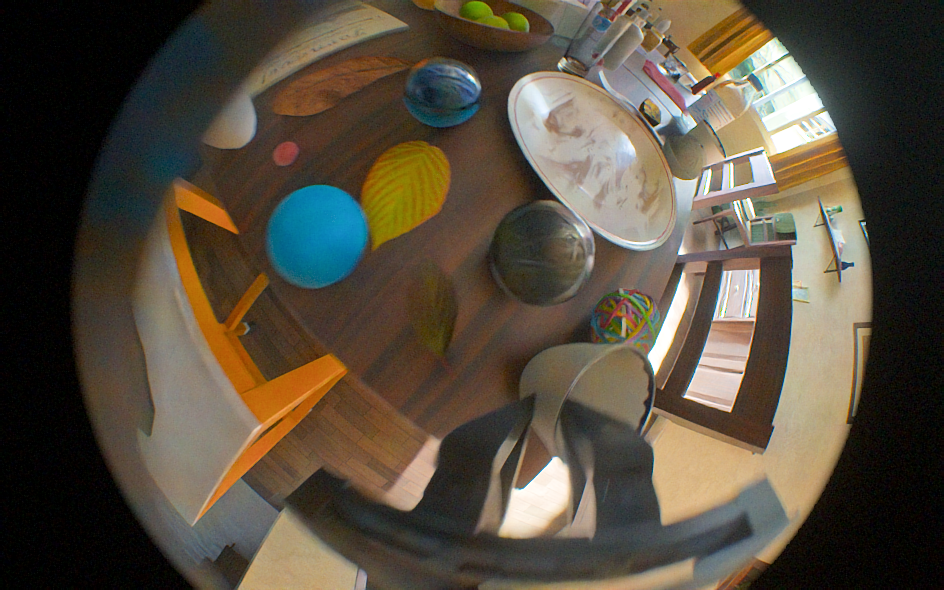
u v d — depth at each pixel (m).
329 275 0.123
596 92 0.217
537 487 0.976
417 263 0.179
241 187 0.147
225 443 0.120
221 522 0.487
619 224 0.207
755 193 0.287
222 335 0.168
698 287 1.313
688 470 0.702
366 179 0.174
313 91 0.155
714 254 0.335
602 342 0.175
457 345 0.182
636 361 0.118
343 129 0.171
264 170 0.153
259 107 0.148
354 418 0.840
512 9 0.173
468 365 0.183
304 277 0.115
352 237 0.124
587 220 0.190
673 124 0.289
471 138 0.194
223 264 0.734
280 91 0.153
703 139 0.192
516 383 0.190
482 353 0.185
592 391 0.162
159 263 0.106
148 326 0.096
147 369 0.088
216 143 0.106
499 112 0.202
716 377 0.726
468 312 0.185
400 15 0.188
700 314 0.313
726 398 0.604
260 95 0.146
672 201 0.225
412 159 0.178
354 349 0.167
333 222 0.111
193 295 0.144
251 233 0.150
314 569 0.431
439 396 0.177
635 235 0.207
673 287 0.413
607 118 0.229
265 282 0.625
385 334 0.172
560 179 0.195
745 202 0.879
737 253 0.275
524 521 0.953
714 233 1.459
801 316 0.423
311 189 0.108
